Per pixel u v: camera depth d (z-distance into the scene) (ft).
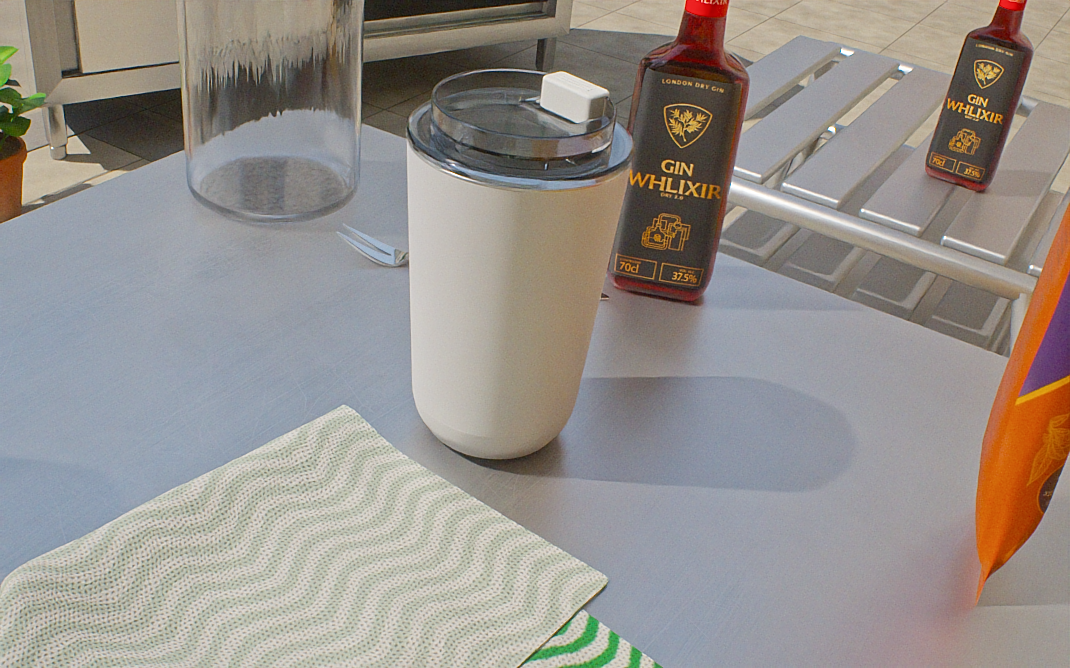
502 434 1.485
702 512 1.501
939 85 3.782
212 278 1.873
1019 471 1.302
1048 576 1.457
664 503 1.509
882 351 1.885
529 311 1.369
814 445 1.648
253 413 1.584
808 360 1.840
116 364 1.648
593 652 1.276
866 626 1.354
